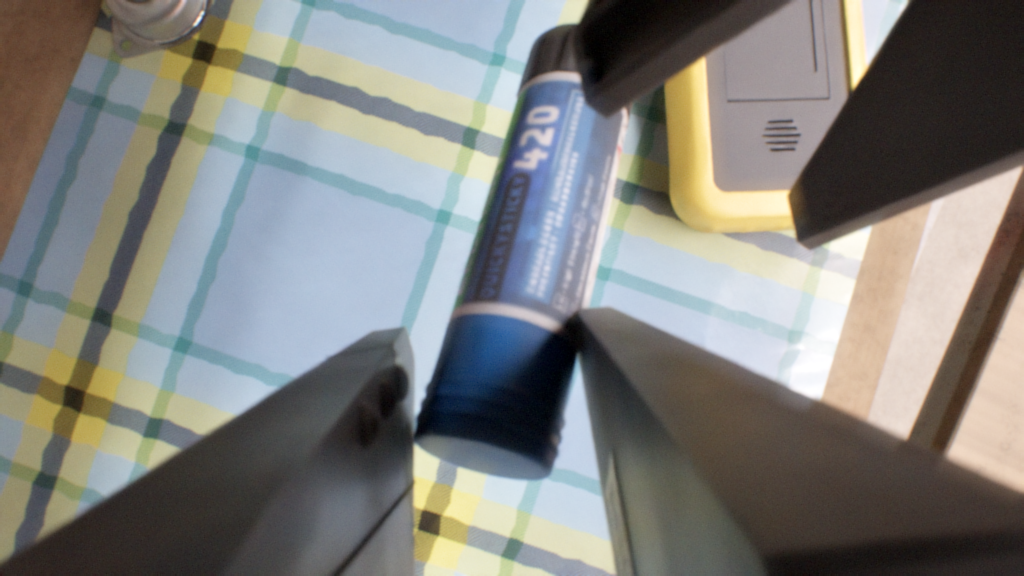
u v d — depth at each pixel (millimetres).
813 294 350
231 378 345
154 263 348
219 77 353
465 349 123
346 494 76
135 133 351
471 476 344
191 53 353
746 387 72
